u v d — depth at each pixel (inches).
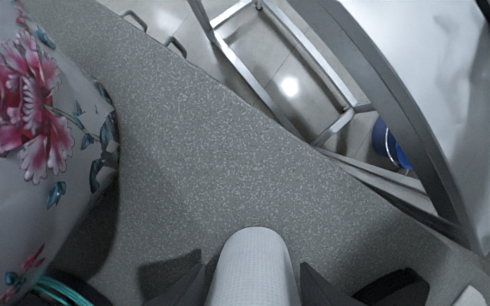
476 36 4.56
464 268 5.12
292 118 40.46
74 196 2.47
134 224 4.65
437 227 7.10
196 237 4.73
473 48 4.54
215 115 4.75
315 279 2.49
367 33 4.37
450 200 5.31
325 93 40.74
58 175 2.04
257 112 4.79
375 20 4.38
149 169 4.68
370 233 4.92
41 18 4.46
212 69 39.81
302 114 40.54
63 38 4.53
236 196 4.77
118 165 4.60
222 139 4.76
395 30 4.41
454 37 4.50
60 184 2.03
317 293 2.21
